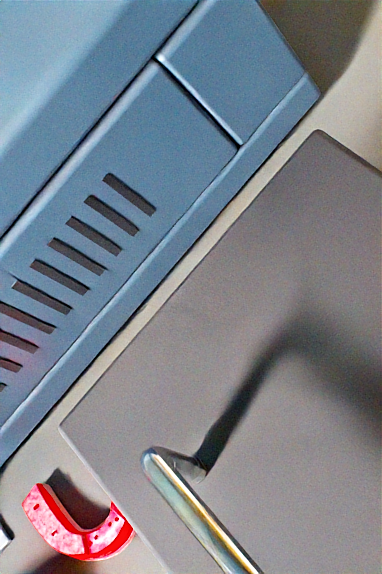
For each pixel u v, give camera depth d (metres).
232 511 0.273
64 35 0.325
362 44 0.434
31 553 0.430
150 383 0.303
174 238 0.419
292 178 0.302
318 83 0.439
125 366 0.310
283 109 0.412
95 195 0.369
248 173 0.425
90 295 0.406
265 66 0.386
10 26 0.342
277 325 0.286
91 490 0.425
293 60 0.395
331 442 0.265
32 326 0.394
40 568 0.425
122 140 0.360
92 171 0.360
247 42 0.370
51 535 0.414
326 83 0.437
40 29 0.333
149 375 0.304
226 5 0.351
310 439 0.268
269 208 0.302
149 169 0.380
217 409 0.287
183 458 0.269
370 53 0.430
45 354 0.412
